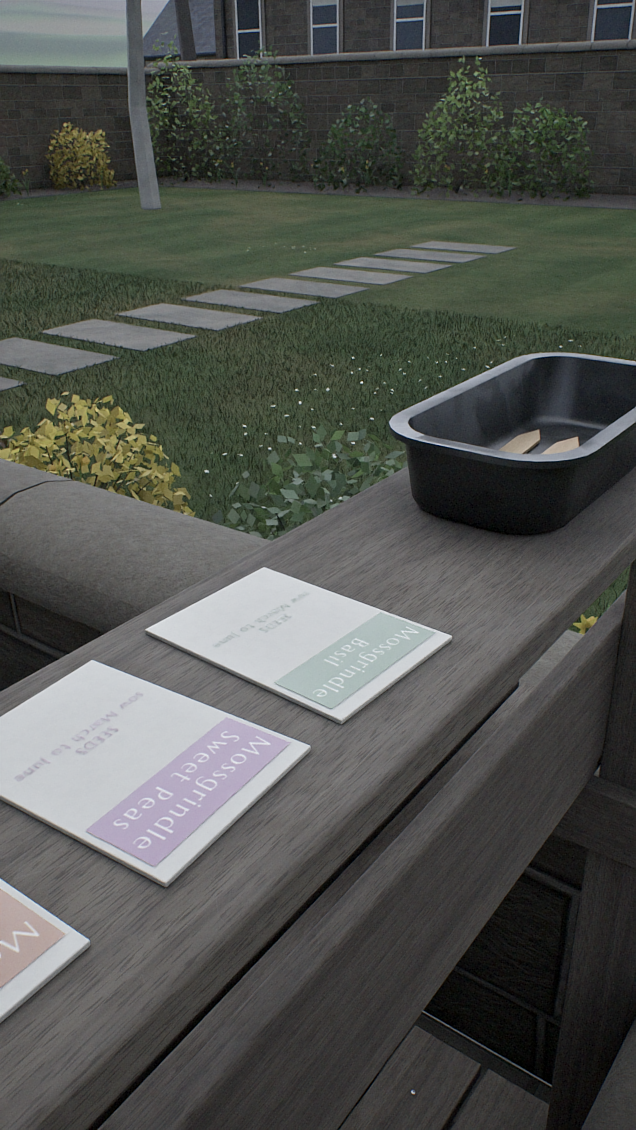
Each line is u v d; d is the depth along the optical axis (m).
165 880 0.285
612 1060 0.979
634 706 0.808
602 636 0.764
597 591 0.481
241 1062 0.433
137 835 0.302
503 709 0.915
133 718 0.360
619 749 0.833
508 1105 1.177
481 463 0.495
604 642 0.758
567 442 0.630
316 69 16.819
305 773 0.333
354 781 0.329
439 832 0.565
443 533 0.516
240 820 0.312
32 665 1.903
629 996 0.933
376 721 0.360
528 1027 1.416
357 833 0.322
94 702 0.370
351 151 17.004
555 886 1.280
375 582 0.465
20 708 0.367
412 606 0.442
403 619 0.426
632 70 13.802
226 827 0.307
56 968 0.256
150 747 0.344
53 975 0.256
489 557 0.488
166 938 0.268
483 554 0.491
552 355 0.666
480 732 0.882
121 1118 0.550
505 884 0.704
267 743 0.344
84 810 0.314
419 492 0.533
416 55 15.619
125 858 0.293
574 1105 1.040
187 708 0.366
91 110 17.749
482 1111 1.171
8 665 1.962
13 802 0.318
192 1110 0.410
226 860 0.295
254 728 0.353
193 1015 0.265
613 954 0.925
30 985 0.251
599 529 0.518
